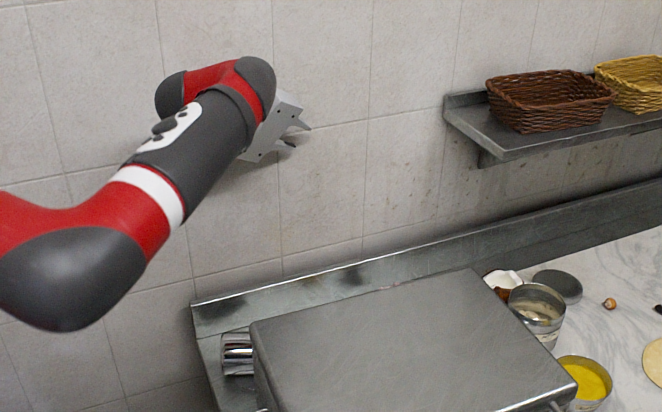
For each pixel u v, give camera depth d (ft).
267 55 3.597
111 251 1.817
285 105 3.400
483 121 4.117
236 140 2.407
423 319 3.340
